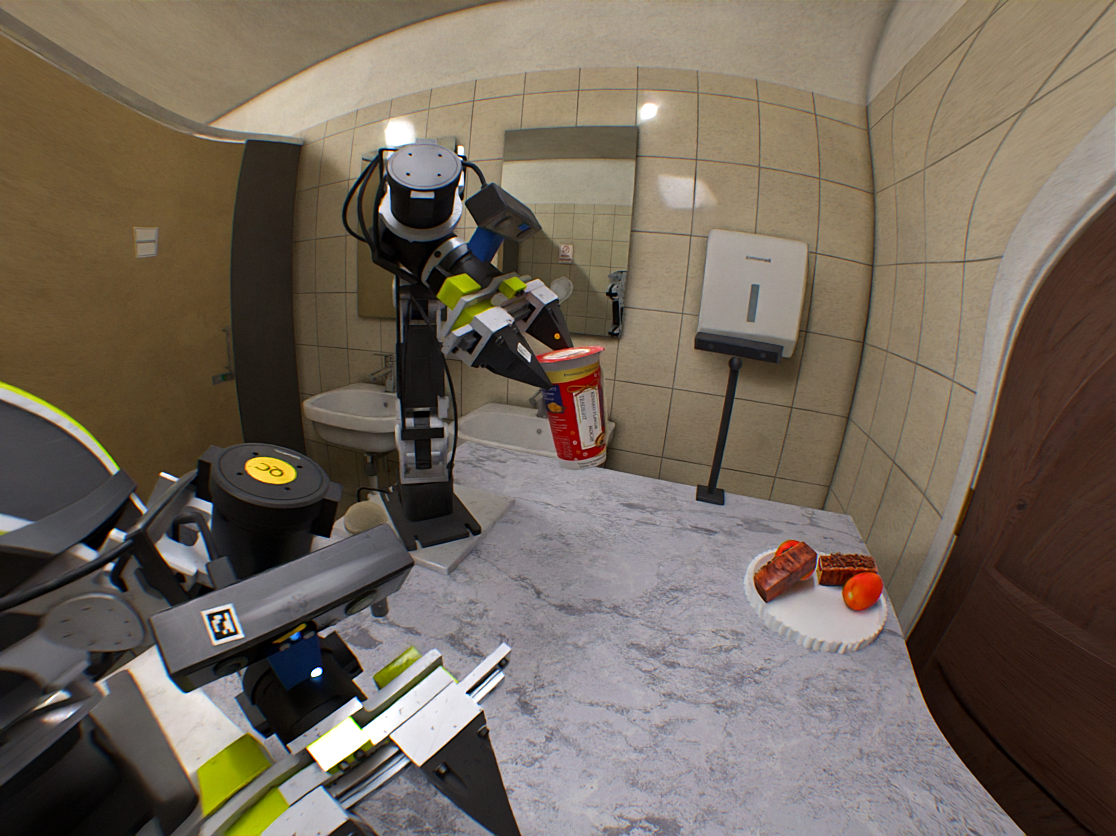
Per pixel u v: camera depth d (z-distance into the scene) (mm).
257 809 118
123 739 248
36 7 1260
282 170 1527
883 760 292
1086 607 327
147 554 138
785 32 886
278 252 1671
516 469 969
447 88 1325
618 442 1536
